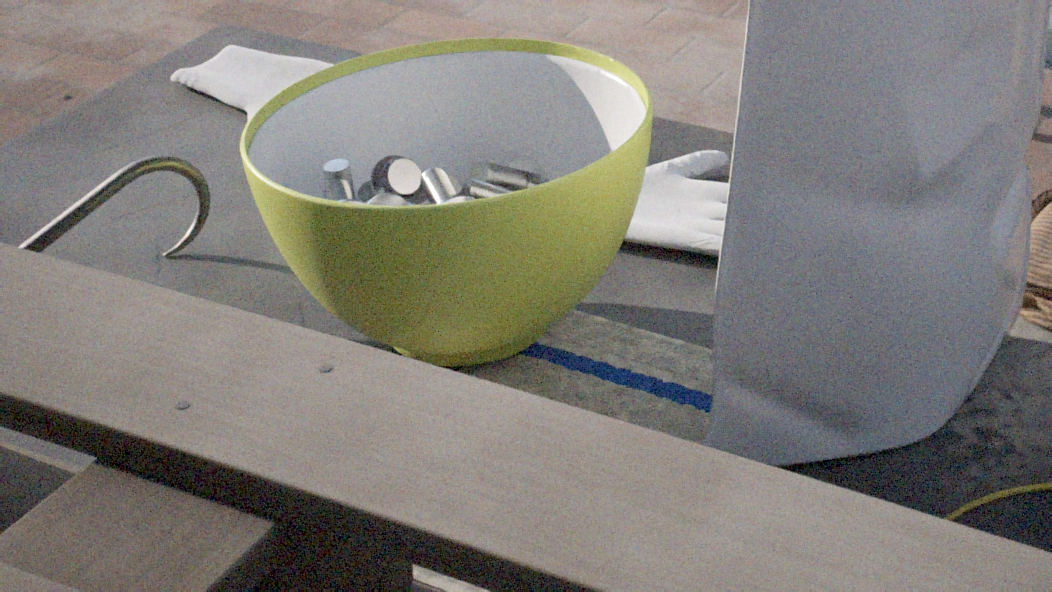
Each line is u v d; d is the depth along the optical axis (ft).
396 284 3.338
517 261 3.337
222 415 2.712
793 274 3.173
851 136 3.076
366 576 2.849
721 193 4.222
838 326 3.238
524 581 2.422
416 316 3.392
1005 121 3.262
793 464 3.350
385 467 2.595
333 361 2.833
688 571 2.395
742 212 3.125
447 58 3.973
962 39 3.102
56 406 2.741
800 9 2.979
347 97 3.902
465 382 2.779
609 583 2.376
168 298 3.004
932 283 3.276
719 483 2.557
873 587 2.369
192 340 2.892
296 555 2.662
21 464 3.297
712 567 2.402
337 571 2.771
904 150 3.112
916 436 3.422
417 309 3.376
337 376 2.797
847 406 3.332
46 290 3.033
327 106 3.869
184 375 2.806
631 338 3.724
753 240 3.142
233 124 4.649
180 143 4.557
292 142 3.781
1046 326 3.771
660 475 2.573
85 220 4.214
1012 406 3.534
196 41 5.120
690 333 3.765
